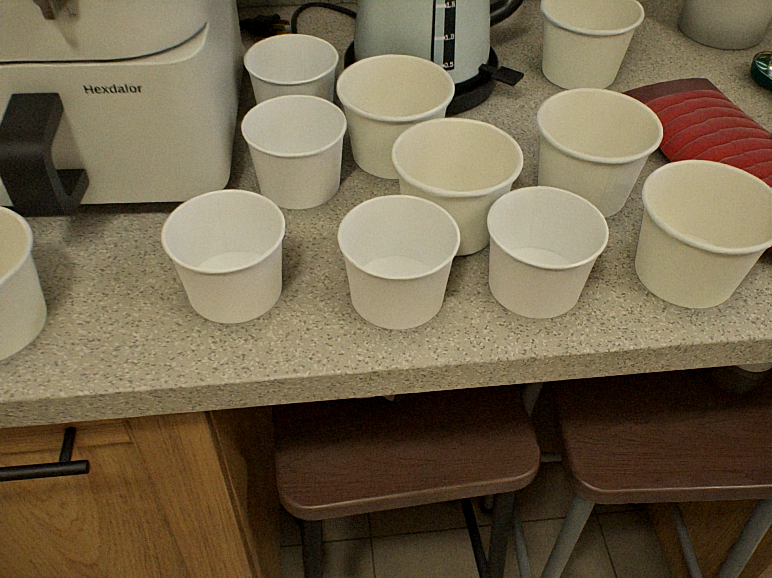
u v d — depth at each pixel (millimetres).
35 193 588
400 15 772
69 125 626
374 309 611
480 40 816
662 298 652
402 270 662
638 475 861
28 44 572
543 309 626
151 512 787
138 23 572
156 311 635
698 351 629
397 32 784
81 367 594
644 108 710
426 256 664
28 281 581
